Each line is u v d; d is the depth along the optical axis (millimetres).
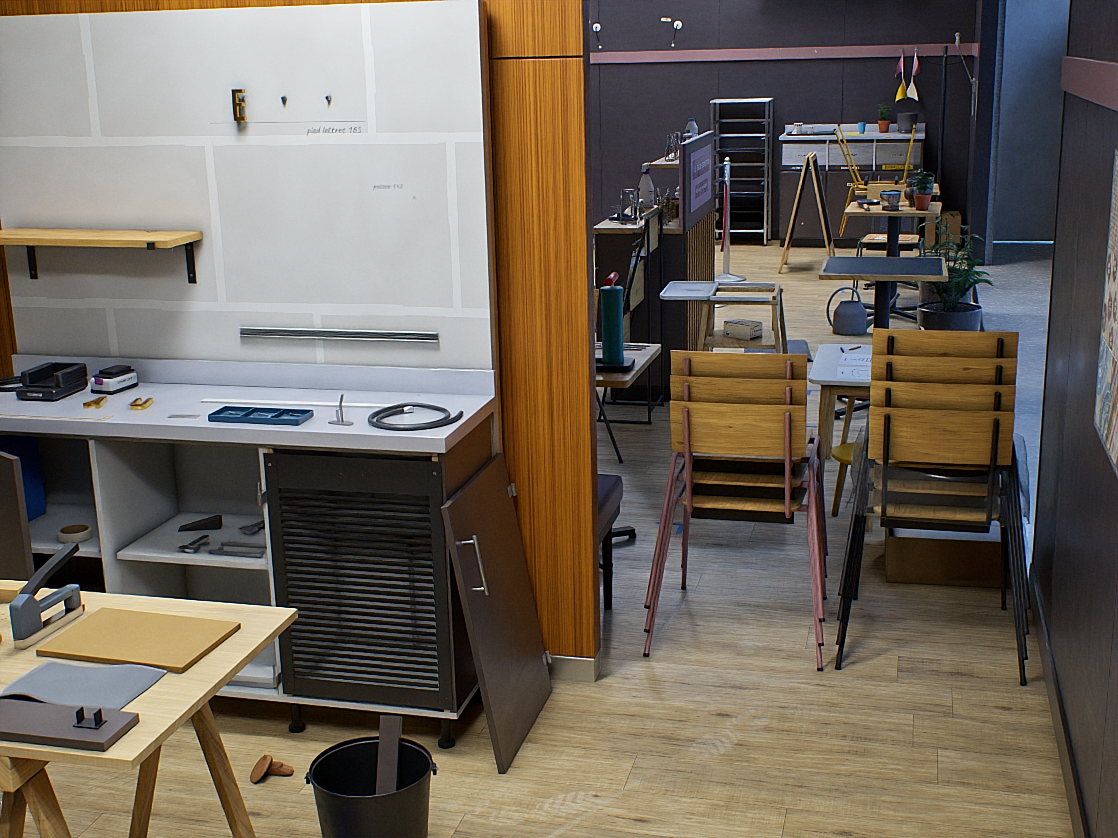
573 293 3840
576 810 3440
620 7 12986
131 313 4079
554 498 4012
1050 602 4114
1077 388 3673
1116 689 2808
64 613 2624
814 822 3360
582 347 3873
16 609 2496
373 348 3914
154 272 4025
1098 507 3180
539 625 4129
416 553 4019
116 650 2474
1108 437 2990
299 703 3779
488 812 3442
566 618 4101
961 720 3842
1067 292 4009
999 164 12507
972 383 3952
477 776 3613
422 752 3238
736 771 3604
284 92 3785
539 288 3860
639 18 12969
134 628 2567
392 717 3271
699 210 7484
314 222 3860
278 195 3867
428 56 3659
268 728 3900
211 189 3913
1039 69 12222
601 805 3460
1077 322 3735
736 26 12770
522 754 3720
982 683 4057
